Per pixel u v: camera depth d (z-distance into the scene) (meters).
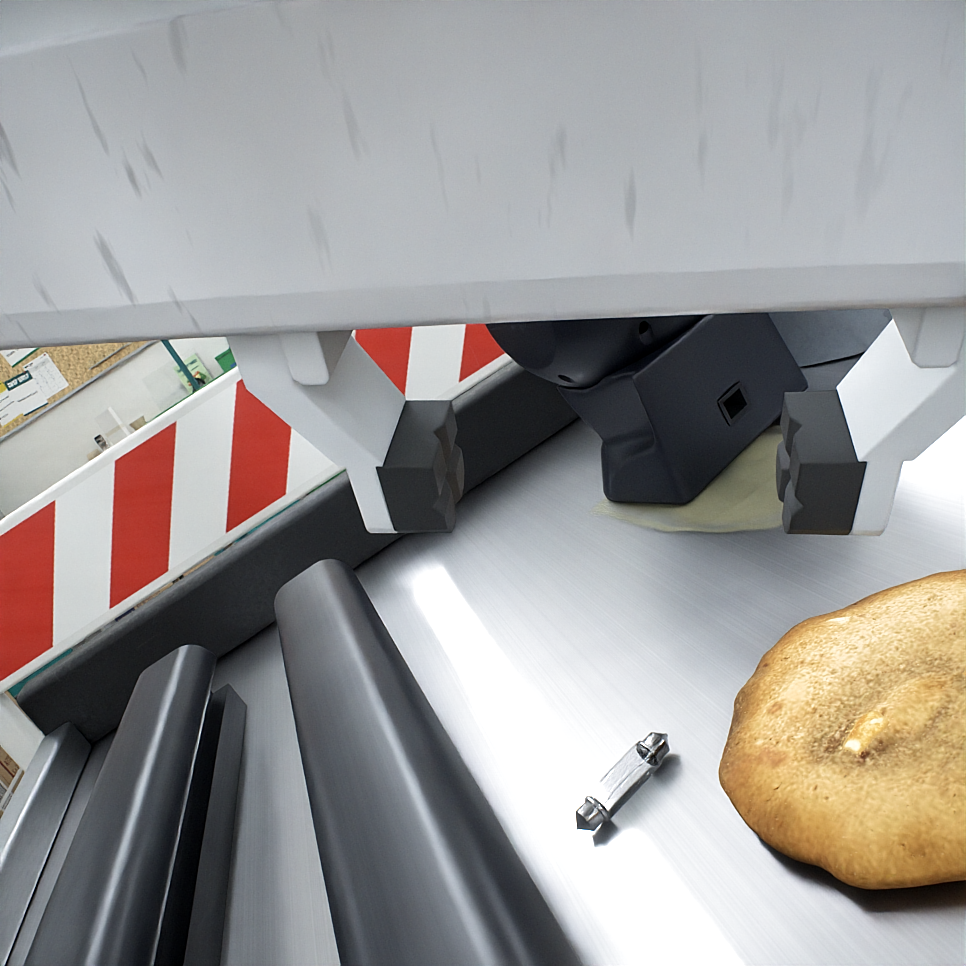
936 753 0.150
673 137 0.080
